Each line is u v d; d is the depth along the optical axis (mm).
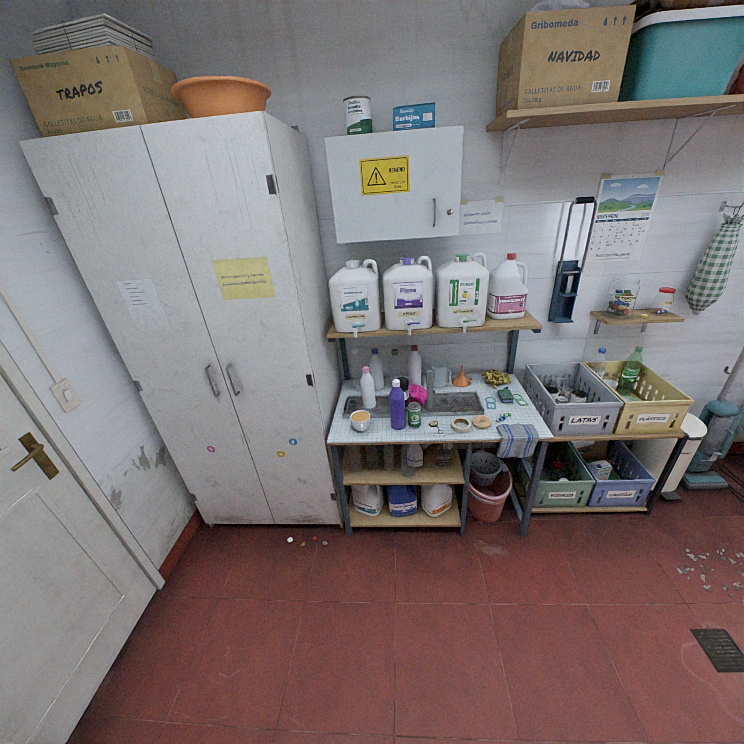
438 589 1596
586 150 1430
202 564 1787
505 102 1235
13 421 1080
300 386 1433
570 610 1472
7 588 1037
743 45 1040
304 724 1204
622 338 1841
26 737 1056
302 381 1420
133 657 1422
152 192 1084
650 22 1025
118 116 1046
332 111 1409
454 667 1325
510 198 1537
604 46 1053
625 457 1982
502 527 1863
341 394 1866
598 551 1699
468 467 1578
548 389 1835
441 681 1289
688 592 1493
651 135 1390
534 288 1731
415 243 1652
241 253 1168
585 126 1388
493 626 1442
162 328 1328
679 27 1028
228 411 1521
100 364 1390
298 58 1326
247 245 1154
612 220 1553
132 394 1553
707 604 1444
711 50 1053
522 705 1208
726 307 1725
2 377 1054
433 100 1373
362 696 1265
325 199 1579
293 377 1413
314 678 1324
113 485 1429
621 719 1152
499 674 1294
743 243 1570
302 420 1525
